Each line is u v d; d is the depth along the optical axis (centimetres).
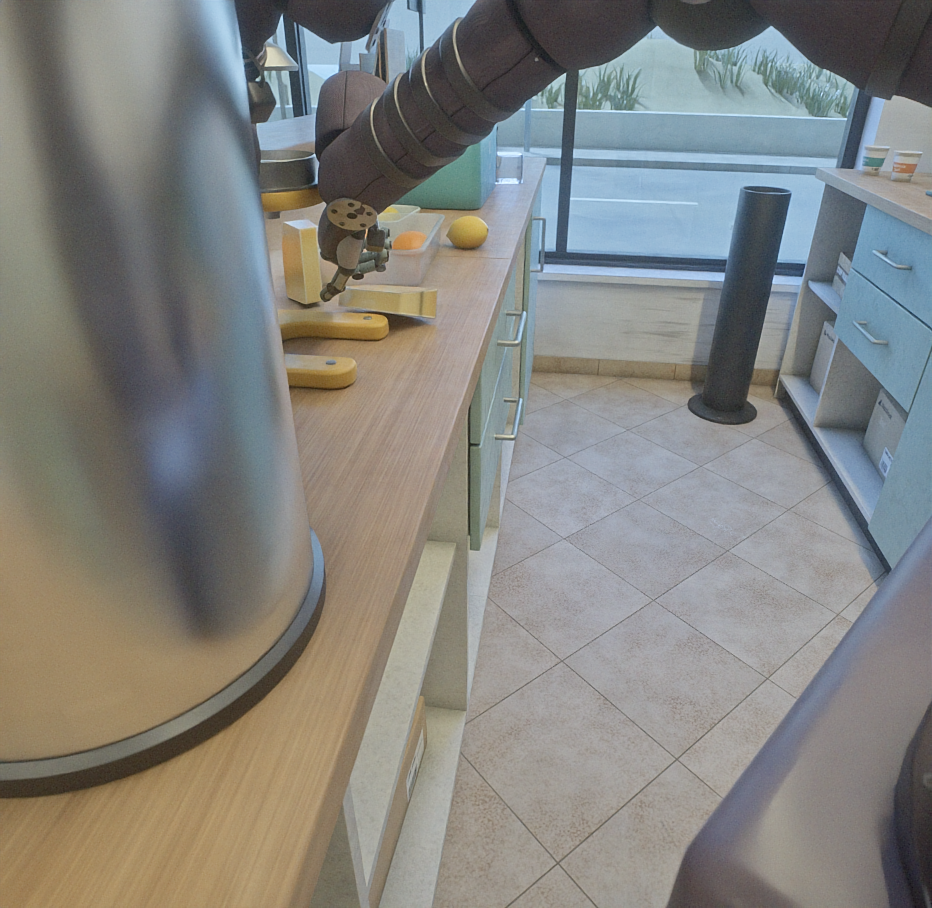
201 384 28.4
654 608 171.2
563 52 43.3
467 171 151.7
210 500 30.5
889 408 204.1
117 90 22.1
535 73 45.8
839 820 20.6
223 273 28.3
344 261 78.9
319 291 93.6
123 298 24.4
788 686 149.5
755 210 224.5
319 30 44.6
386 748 77.0
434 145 52.8
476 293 100.7
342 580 45.2
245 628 34.8
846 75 37.0
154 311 25.5
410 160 54.6
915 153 203.9
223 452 30.4
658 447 242.6
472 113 49.5
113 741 31.8
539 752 135.1
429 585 101.1
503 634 163.1
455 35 47.0
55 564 26.6
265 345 32.7
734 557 189.0
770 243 228.6
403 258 118.1
